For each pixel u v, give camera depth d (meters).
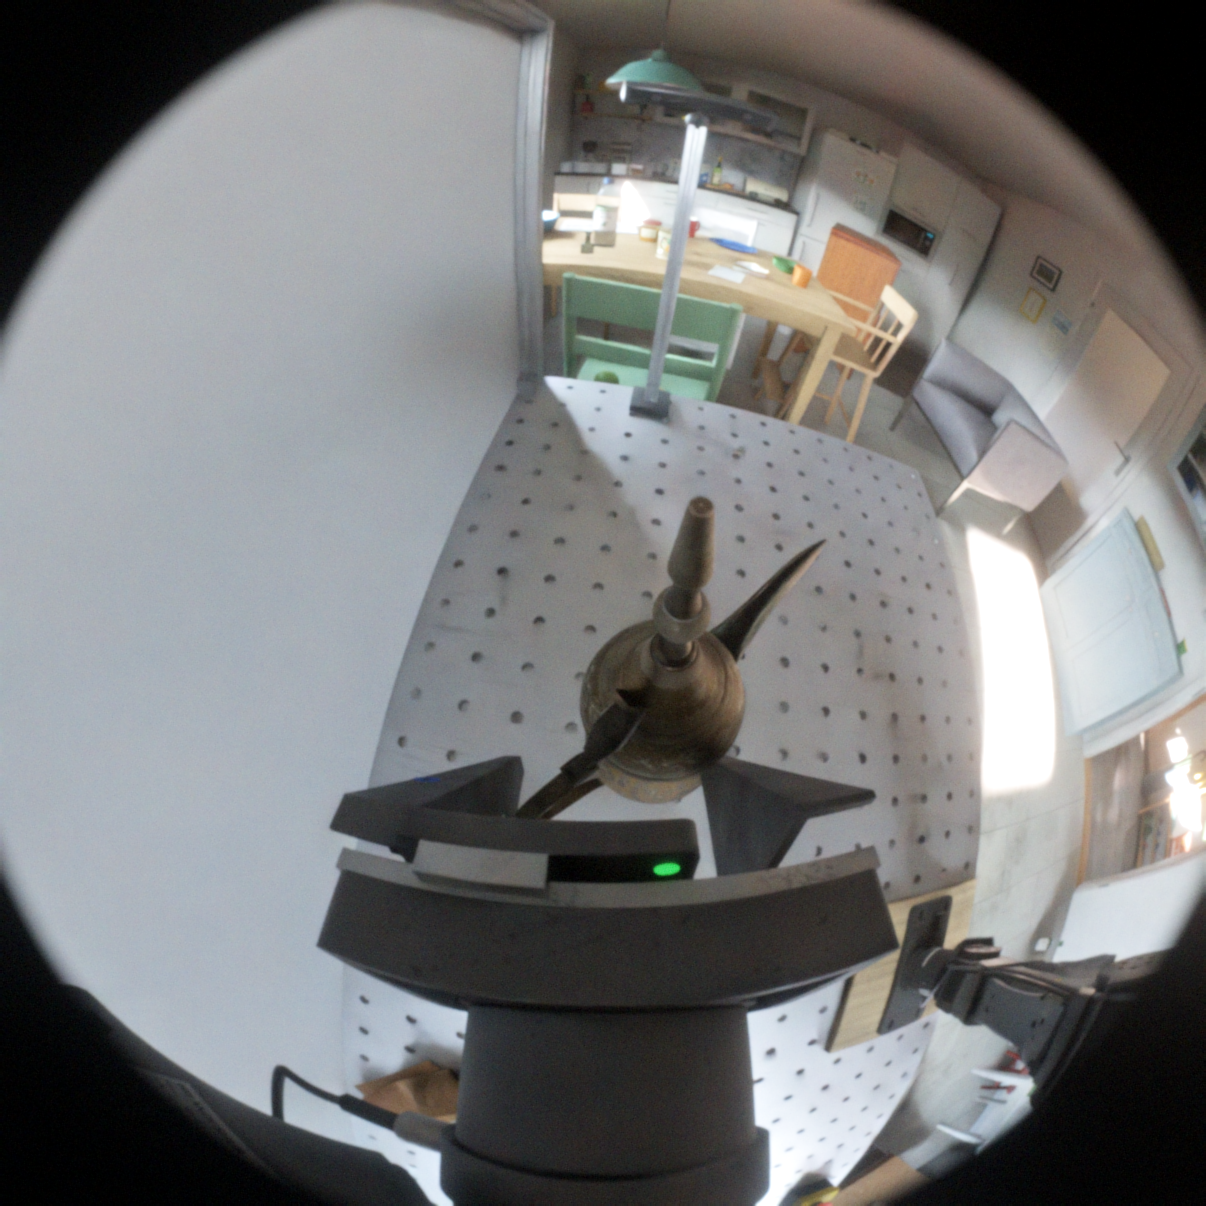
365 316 0.214
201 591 0.141
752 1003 0.051
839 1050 0.200
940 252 1.730
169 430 0.096
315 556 0.243
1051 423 1.461
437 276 0.280
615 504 0.520
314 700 0.258
